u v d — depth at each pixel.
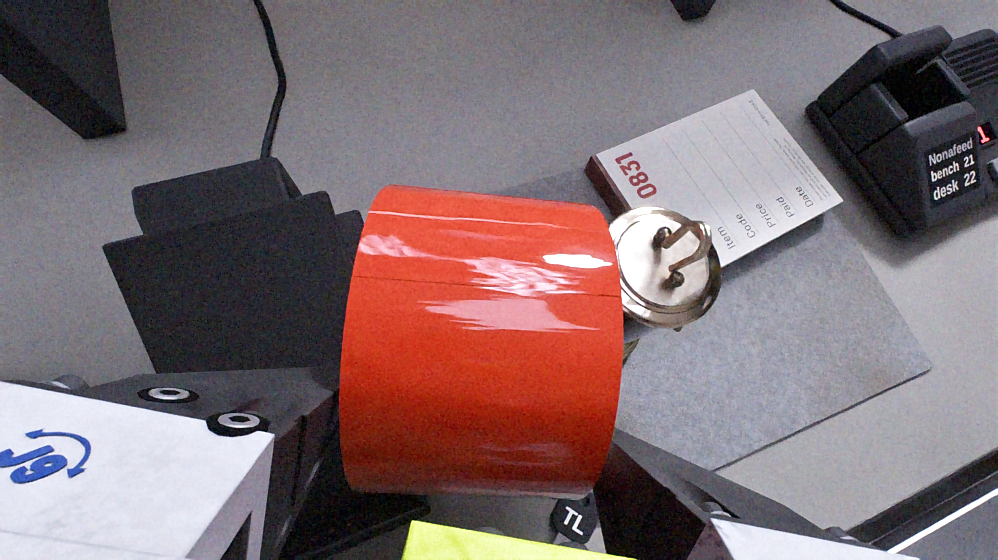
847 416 0.266
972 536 0.263
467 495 0.120
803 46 0.366
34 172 0.256
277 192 0.184
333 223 0.191
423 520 0.222
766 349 0.271
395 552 0.216
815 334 0.278
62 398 0.058
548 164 0.299
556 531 0.227
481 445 0.102
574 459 0.106
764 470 0.250
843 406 0.265
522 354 0.098
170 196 0.176
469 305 0.099
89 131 0.261
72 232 0.247
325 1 0.322
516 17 0.339
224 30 0.303
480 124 0.303
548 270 0.105
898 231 0.306
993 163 0.307
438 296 0.099
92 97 0.244
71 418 0.056
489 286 0.101
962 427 0.273
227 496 0.052
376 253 0.101
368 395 0.096
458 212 0.114
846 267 0.297
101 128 0.262
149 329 0.177
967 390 0.281
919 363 0.280
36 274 0.238
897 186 0.297
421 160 0.288
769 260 0.292
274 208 0.184
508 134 0.303
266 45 0.303
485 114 0.306
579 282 0.104
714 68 0.346
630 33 0.347
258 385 0.088
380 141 0.289
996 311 0.303
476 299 0.100
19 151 0.259
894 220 0.306
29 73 0.221
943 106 0.310
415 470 0.106
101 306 0.237
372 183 0.279
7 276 0.236
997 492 0.273
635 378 0.255
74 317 0.233
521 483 0.111
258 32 0.306
